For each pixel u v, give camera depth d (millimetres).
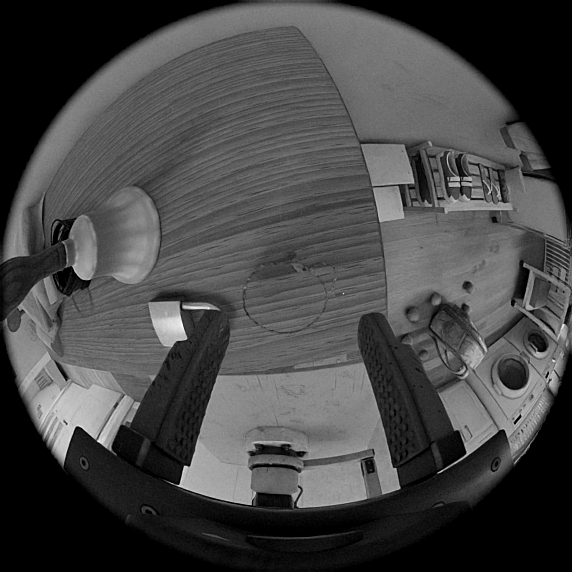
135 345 160
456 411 910
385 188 680
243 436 428
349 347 153
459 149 471
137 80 65
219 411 387
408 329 1046
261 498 232
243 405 374
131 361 169
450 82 85
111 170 101
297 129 100
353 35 60
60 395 1164
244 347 154
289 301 140
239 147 105
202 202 117
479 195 504
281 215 120
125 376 1286
